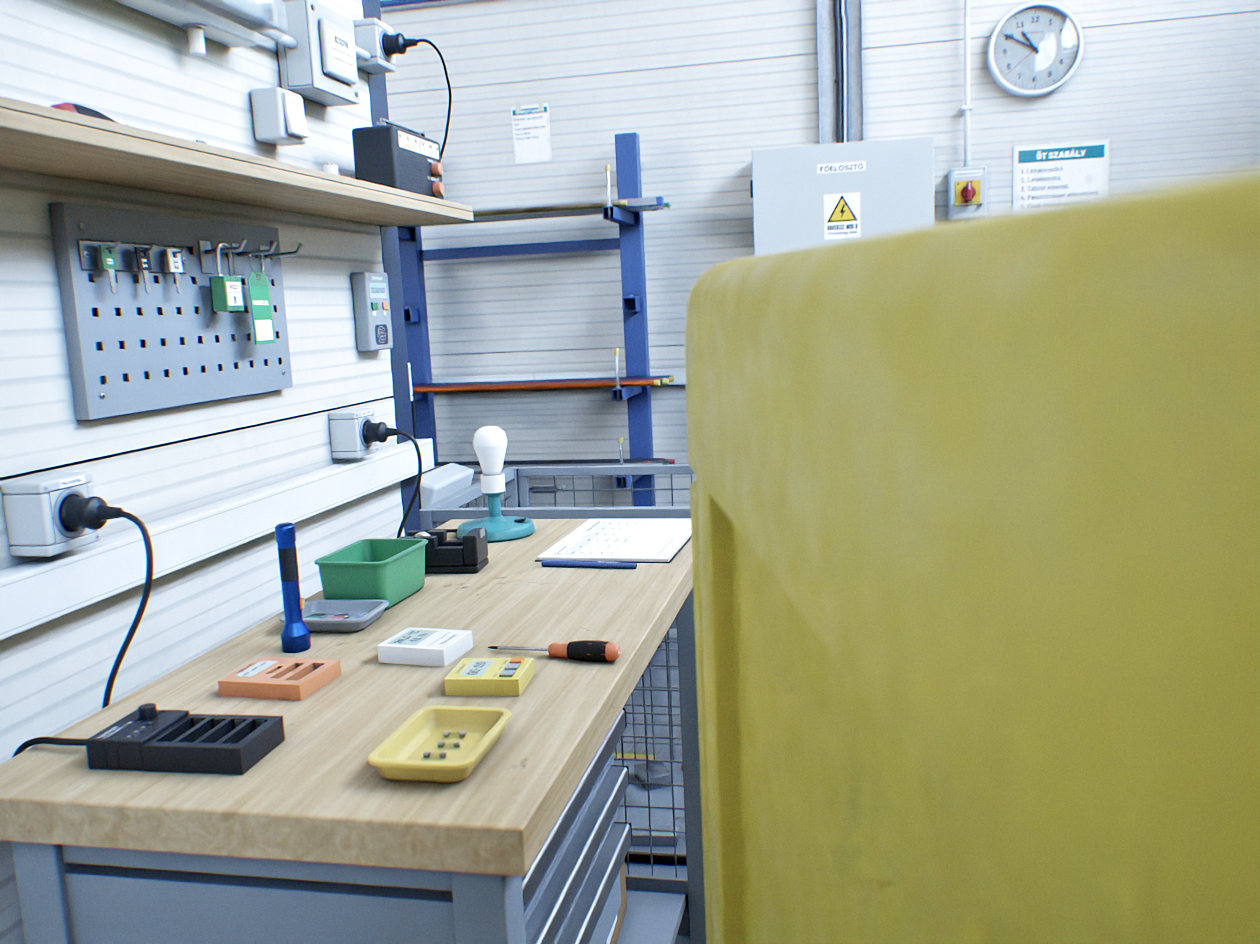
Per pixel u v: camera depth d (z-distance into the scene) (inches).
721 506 22.23
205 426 56.05
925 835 12.01
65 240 45.48
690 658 75.45
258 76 61.49
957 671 8.97
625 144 149.23
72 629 46.41
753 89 150.20
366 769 36.38
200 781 36.05
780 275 15.95
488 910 33.77
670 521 74.74
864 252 12.11
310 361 66.78
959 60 144.09
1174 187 6.48
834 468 12.69
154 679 51.74
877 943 14.29
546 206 141.97
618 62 153.46
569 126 156.34
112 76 49.38
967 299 8.41
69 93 46.71
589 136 155.96
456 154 160.53
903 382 9.95
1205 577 5.38
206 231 55.13
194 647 54.81
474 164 160.20
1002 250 8.13
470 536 63.10
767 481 16.96
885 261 11.01
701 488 25.31
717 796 25.77
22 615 41.60
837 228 142.51
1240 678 5.15
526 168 158.63
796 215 143.36
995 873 10.01
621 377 153.28
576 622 52.42
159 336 51.32
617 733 49.86
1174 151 140.42
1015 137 144.17
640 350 153.35
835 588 12.97
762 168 143.32
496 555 67.88
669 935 73.36
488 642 49.88
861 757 14.57
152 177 47.21
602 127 155.40
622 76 153.65
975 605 8.49
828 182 141.84
